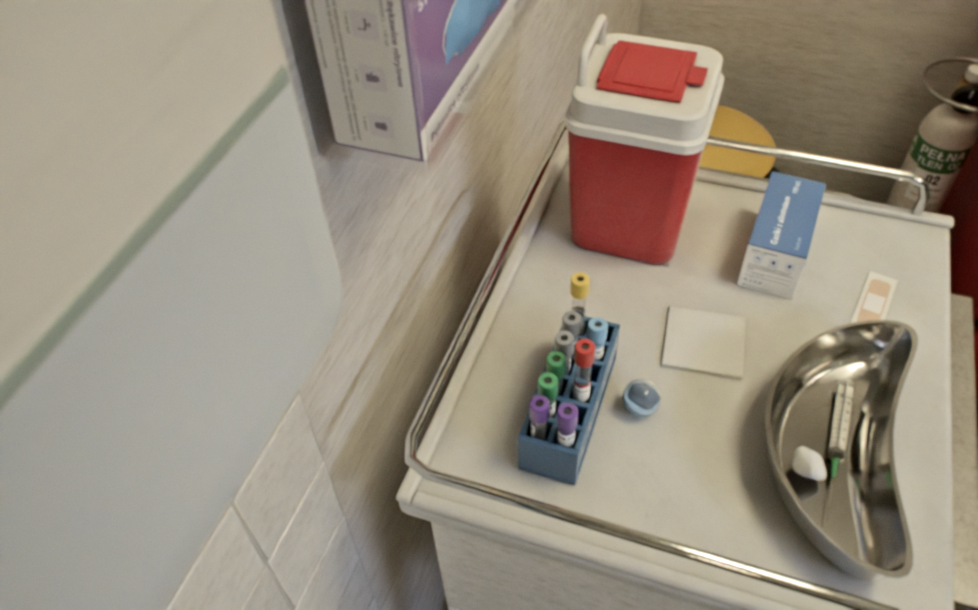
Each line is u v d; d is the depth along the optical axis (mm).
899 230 871
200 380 265
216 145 243
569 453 649
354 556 838
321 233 322
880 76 1769
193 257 246
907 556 589
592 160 764
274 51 262
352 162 641
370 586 917
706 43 1847
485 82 907
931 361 757
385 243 743
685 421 723
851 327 732
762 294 818
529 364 769
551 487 684
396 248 771
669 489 680
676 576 623
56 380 204
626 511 668
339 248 655
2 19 166
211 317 262
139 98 208
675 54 755
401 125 553
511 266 842
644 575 625
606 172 770
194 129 232
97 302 211
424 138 560
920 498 667
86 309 207
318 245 322
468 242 988
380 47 511
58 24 179
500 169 1047
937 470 684
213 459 284
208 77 233
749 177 997
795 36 1767
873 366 753
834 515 659
